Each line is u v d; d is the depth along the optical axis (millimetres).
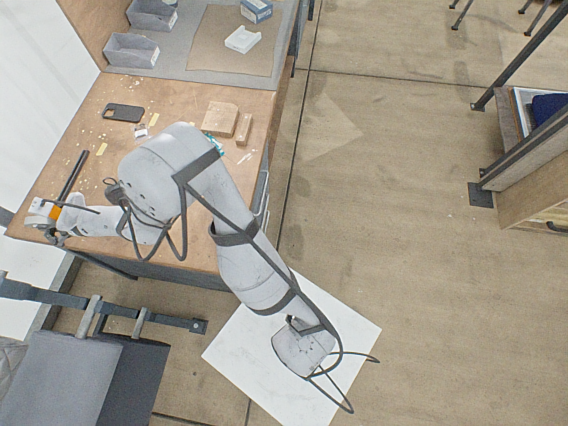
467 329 1605
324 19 2763
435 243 1815
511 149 1787
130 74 1232
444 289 1697
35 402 769
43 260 1597
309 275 1750
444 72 2434
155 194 310
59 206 746
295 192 1990
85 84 1690
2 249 1360
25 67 1326
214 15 1385
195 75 1220
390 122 2226
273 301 445
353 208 1930
